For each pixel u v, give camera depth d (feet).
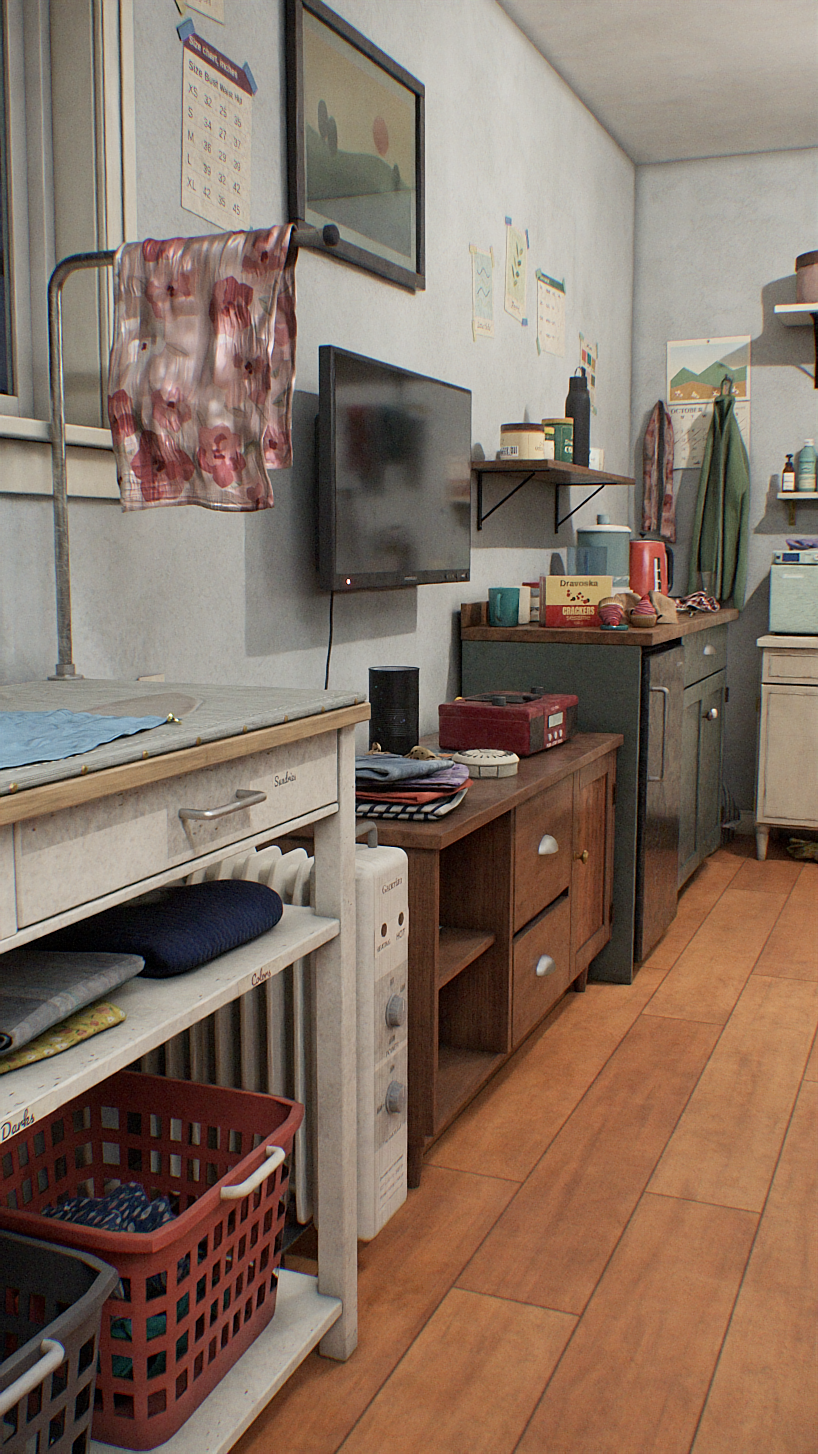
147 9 6.342
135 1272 4.415
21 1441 3.796
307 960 6.137
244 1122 5.540
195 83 6.762
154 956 4.519
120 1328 4.852
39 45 5.981
